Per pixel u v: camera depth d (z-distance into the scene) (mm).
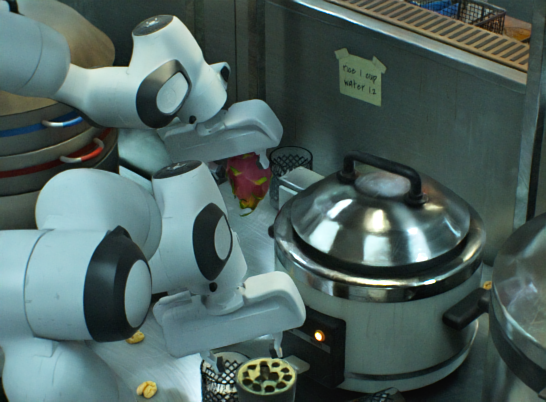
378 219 2087
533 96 2020
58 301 1375
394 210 2099
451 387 2217
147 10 2907
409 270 2080
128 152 3155
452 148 2477
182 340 1957
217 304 1938
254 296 1915
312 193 2172
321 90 2647
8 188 2596
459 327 2083
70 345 1431
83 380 1425
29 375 1407
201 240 1764
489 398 1874
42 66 1941
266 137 2264
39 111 2543
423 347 2121
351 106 2609
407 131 2536
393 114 2543
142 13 2923
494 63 2370
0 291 1390
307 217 2134
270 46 2694
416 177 2096
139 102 2113
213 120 2287
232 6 2723
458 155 2474
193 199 1807
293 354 2164
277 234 2165
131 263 1387
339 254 2073
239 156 2343
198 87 2203
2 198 2604
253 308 1938
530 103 2029
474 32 2475
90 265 1373
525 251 1841
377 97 2553
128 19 2963
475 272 2137
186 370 2251
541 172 2359
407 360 2124
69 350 1425
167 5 2856
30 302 1383
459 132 2451
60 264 1380
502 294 1790
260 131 2257
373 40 2503
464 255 2112
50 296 1376
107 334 1387
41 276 1379
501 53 2404
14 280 1384
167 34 2143
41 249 1394
